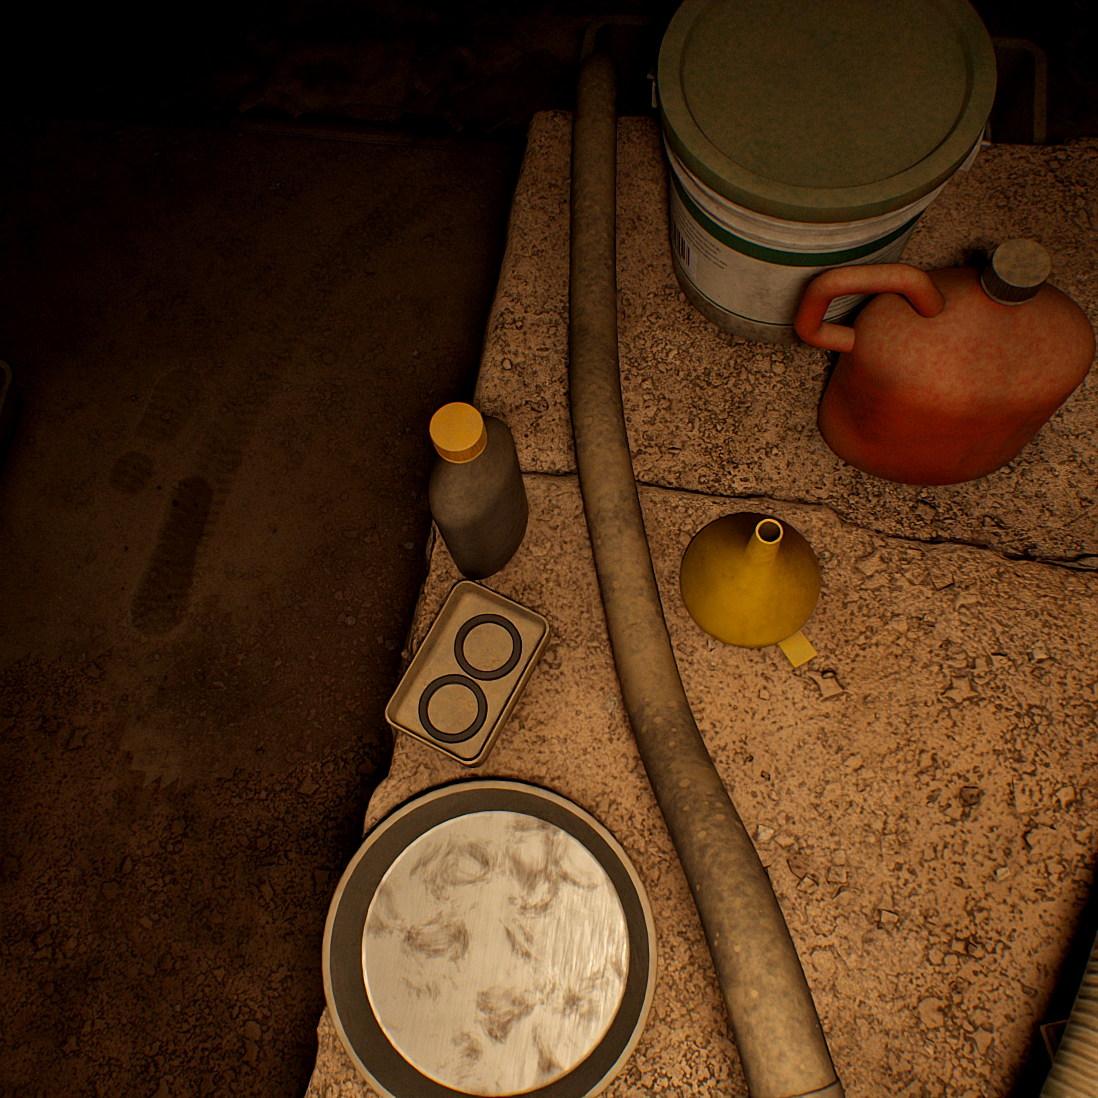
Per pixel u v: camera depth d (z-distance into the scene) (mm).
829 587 851
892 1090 739
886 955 765
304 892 1737
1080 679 777
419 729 840
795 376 1010
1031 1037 742
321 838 1762
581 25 2237
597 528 840
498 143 2161
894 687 803
